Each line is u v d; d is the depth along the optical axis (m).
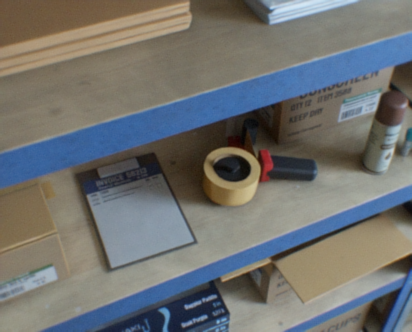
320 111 1.189
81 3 0.787
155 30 0.799
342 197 1.108
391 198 1.136
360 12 0.856
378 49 0.817
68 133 0.675
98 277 0.982
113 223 1.057
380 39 0.808
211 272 1.025
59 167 0.704
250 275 1.423
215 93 0.735
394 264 1.468
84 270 0.991
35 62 0.749
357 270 1.236
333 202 1.099
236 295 1.404
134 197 1.101
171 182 1.132
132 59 0.773
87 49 0.770
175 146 1.202
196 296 1.271
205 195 1.110
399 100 1.036
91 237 1.040
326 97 1.167
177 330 1.215
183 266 0.998
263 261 1.264
